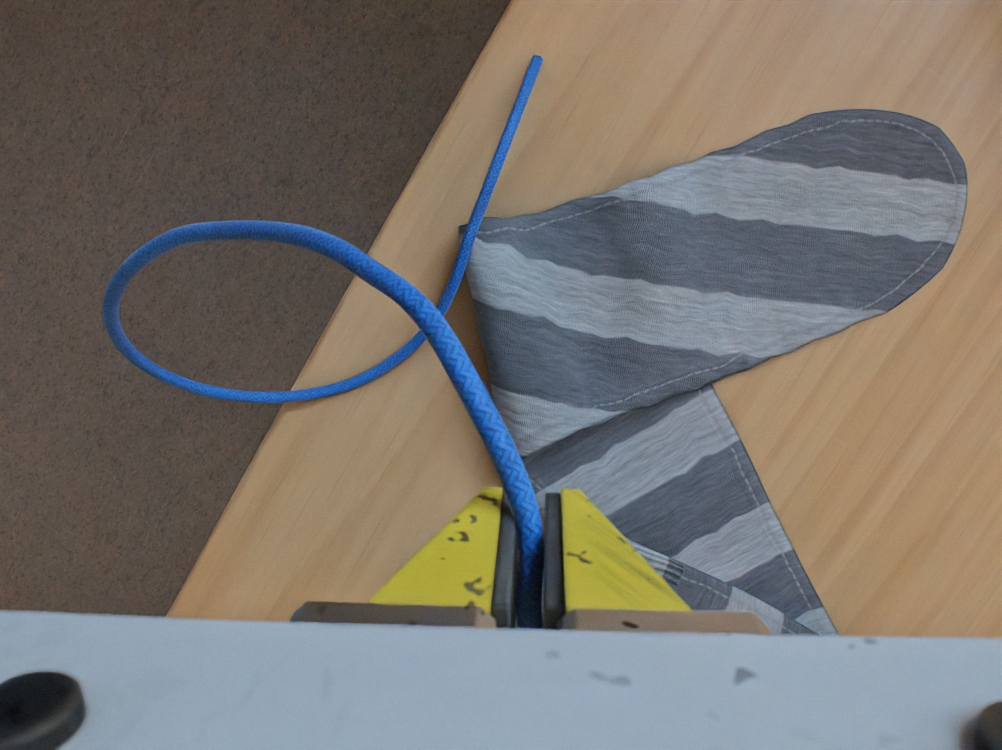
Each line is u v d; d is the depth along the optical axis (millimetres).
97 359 969
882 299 230
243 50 924
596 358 227
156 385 975
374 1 921
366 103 937
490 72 220
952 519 243
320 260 961
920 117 226
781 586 242
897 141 224
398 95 937
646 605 75
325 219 954
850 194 226
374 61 930
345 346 229
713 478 234
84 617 51
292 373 979
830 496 241
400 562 239
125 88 925
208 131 935
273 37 923
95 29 915
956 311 234
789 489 240
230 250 956
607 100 222
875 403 237
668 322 226
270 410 984
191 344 970
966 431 239
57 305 958
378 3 921
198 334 968
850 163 224
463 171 224
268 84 930
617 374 227
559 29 219
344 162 946
